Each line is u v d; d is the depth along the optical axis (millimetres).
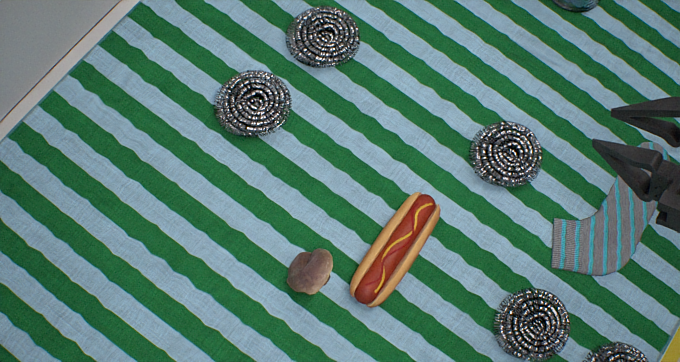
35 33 1007
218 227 1058
